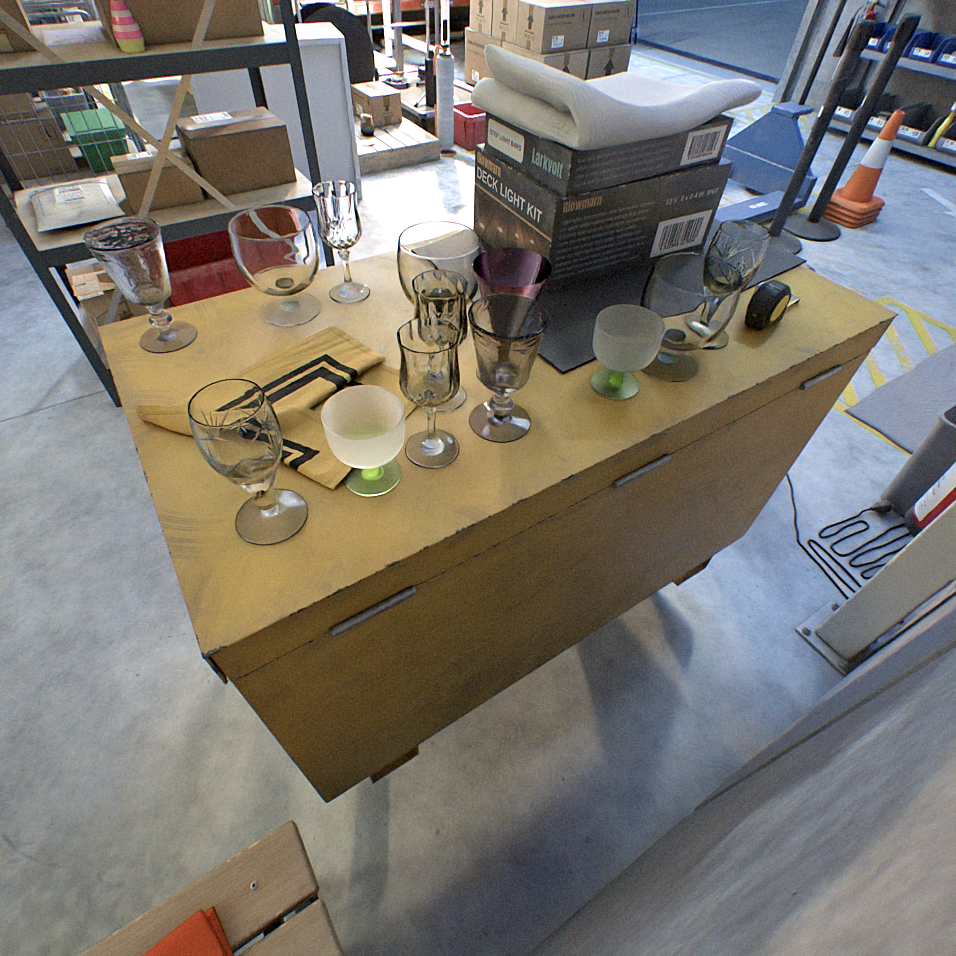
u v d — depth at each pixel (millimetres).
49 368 2141
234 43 1545
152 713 1299
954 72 3525
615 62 4065
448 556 621
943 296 2673
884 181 3648
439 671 841
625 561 986
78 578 1533
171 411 683
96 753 1239
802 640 1463
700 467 878
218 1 1515
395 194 3316
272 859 757
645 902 550
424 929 1050
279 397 730
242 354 792
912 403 2116
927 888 170
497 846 1141
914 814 232
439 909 1071
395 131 3707
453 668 866
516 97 818
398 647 706
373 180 3449
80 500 1715
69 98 3281
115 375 754
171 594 1507
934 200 3456
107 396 2041
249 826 1154
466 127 3720
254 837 1141
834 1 4253
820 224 3083
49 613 1461
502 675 1033
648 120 762
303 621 547
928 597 1171
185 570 554
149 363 773
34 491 1734
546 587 855
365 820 1166
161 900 1070
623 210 879
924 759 290
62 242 1620
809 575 1598
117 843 1129
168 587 1521
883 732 429
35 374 2115
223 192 1851
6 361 2163
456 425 704
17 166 2794
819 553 1650
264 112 1901
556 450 679
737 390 765
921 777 268
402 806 1185
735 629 1479
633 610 1509
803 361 816
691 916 360
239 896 729
